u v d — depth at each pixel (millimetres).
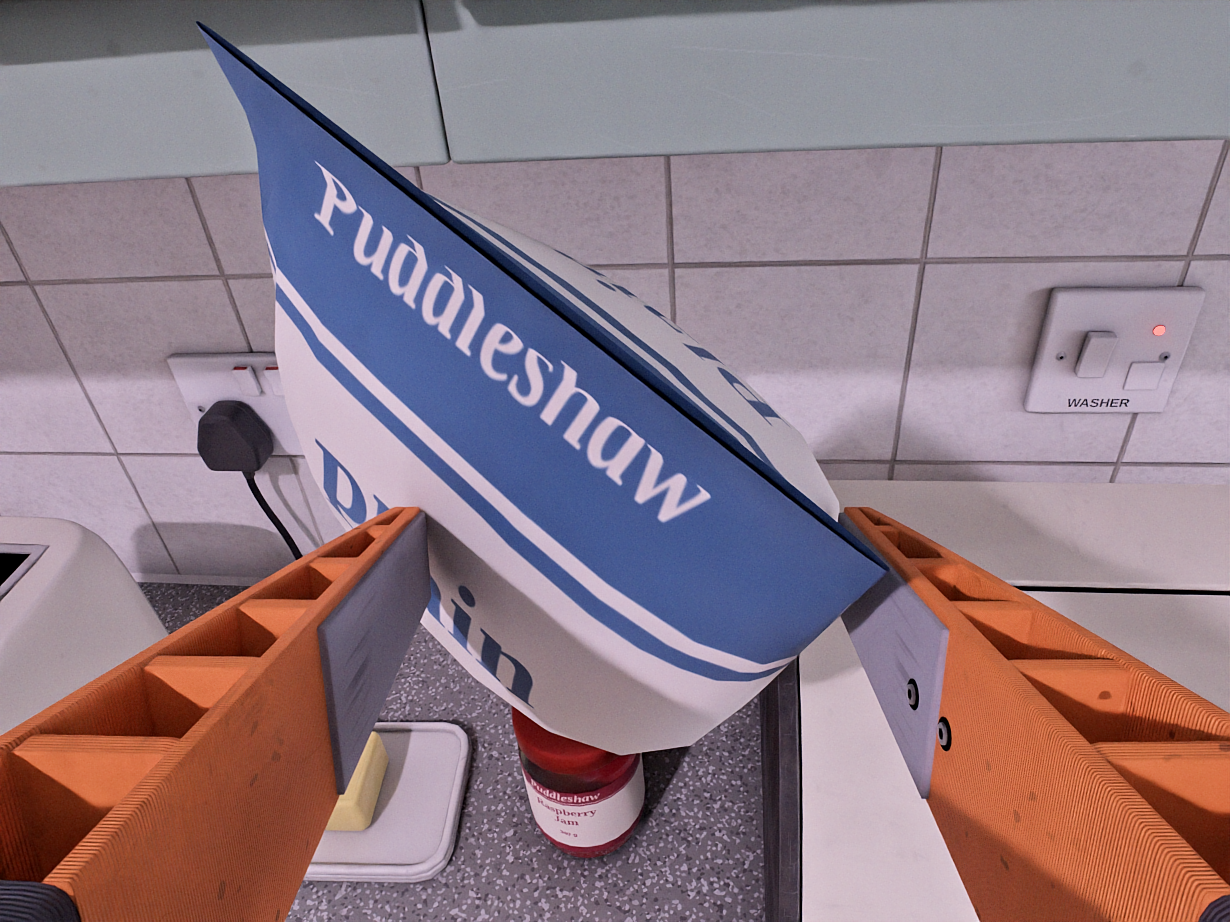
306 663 91
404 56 184
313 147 119
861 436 575
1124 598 417
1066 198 465
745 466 89
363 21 181
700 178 483
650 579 115
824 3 169
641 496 111
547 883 504
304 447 166
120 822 58
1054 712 73
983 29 168
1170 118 174
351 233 128
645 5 173
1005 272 495
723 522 105
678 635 118
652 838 522
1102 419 546
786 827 375
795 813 376
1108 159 450
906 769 379
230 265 552
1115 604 415
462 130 193
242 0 181
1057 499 475
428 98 189
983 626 97
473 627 149
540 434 118
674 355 143
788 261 507
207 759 70
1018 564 437
